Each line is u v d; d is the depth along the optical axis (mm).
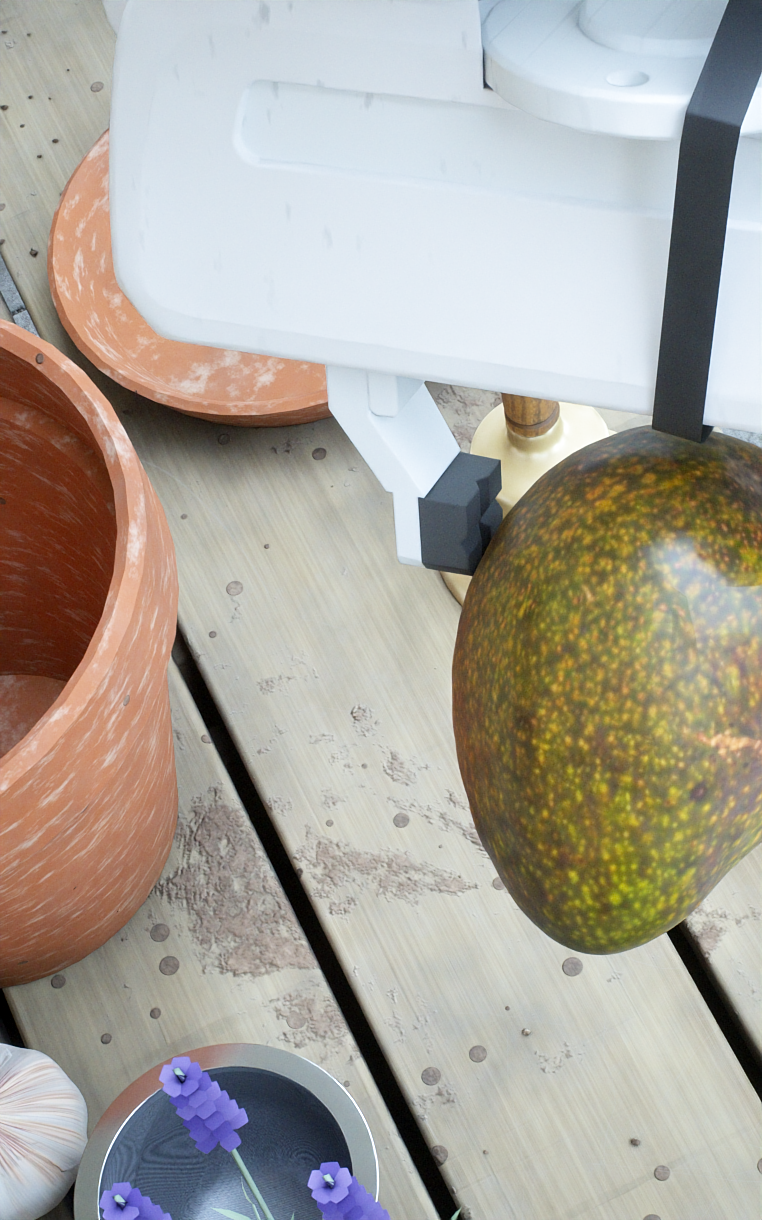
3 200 983
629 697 448
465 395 902
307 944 813
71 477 764
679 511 454
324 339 458
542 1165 763
